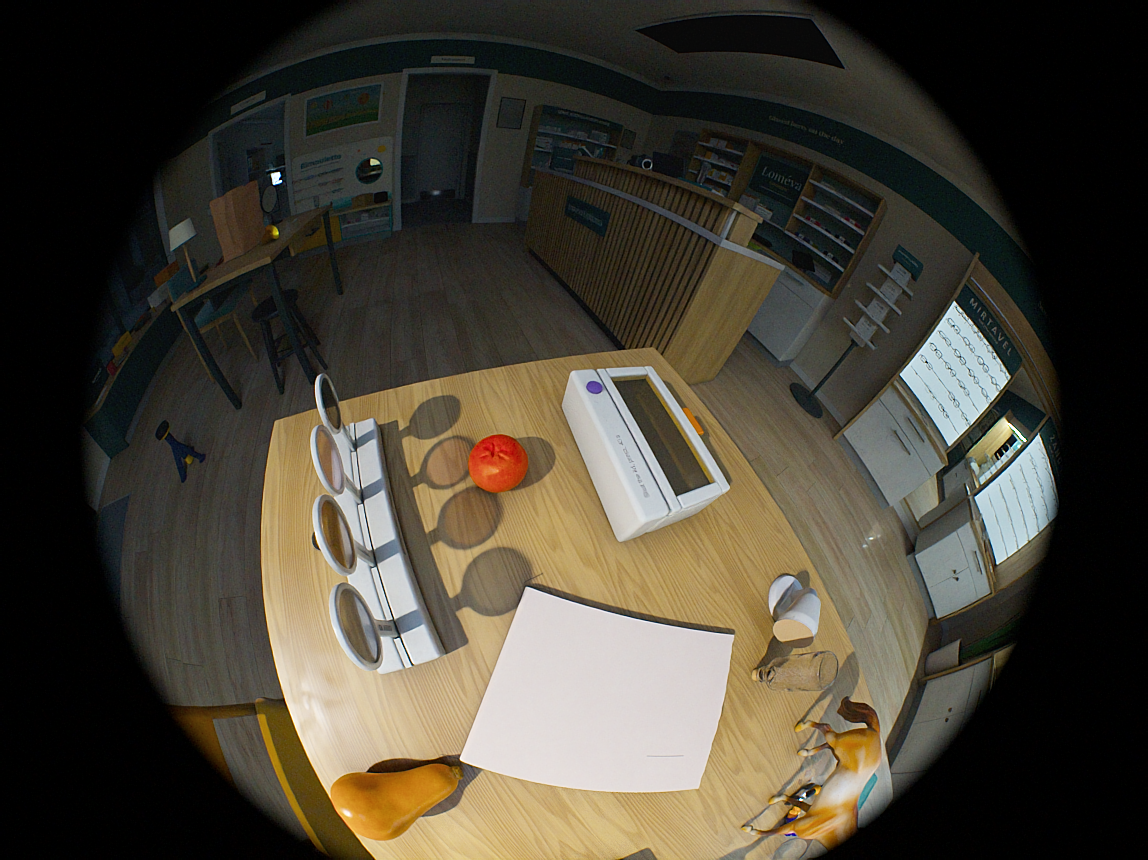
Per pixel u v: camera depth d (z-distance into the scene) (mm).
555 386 410
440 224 3059
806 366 2290
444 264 2223
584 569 265
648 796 119
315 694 120
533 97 2014
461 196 4420
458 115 3005
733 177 2107
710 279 1069
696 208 945
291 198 1631
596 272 1714
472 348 1561
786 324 2042
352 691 139
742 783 117
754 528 329
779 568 296
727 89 1471
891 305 1101
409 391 352
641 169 1062
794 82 725
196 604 352
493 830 78
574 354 1700
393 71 1068
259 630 475
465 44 1100
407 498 268
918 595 1005
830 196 1354
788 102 1079
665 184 1021
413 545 242
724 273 1068
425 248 2439
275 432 262
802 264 1761
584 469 336
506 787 117
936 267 784
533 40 1241
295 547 198
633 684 192
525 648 201
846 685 182
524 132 2411
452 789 95
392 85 1225
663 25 657
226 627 395
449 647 194
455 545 253
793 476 1478
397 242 2507
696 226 979
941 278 778
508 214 3336
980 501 664
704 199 896
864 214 1128
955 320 761
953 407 934
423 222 3088
